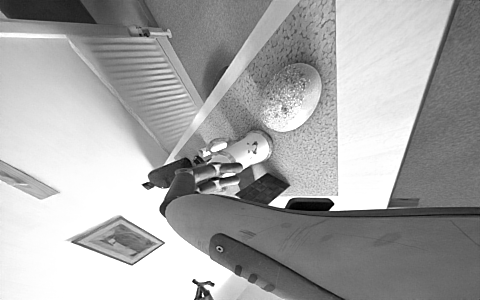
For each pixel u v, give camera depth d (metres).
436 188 0.646
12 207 0.642
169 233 1.141
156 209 1.033
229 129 0.253
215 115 0.246
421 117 0.512
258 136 0.212
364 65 0.114
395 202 0.236
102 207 0.839
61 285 0.809
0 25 0.520
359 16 0.099
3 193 0.618
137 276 1.064
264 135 0.213
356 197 0.211
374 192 0.190
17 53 0.561
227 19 0.611
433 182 0.635
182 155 0.465
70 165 0.720
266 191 0.255
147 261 1.084
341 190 0.217
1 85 0.557
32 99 0.607
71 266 0.816
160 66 0.792
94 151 0.762
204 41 0.729
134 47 0.708
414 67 0.102
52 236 0.741
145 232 1.009
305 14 0.111
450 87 0.435
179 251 1.238
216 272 1.604
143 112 0.790
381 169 0.164
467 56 0.385
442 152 0.549
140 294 1.112
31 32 0.561
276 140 0.214
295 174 0.245
